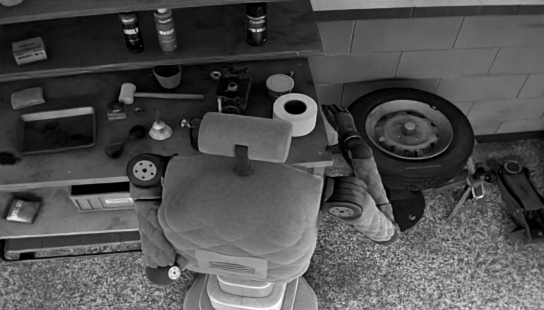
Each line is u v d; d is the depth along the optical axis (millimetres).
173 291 2789
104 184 2779
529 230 2858
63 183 2168
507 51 2611
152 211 1601
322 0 2247
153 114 2170
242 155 1440
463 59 2640
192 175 1537
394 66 2647
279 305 2213
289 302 2295
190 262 1693
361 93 2808
